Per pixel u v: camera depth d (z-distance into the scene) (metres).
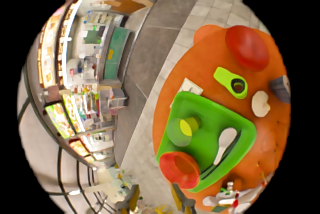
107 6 1.046
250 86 0.112
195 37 0.431
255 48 0.055
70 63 2.470
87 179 4.108
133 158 2.945
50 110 1.240
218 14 0.371
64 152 2.206
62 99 1.611
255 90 0.101
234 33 0.079
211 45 0.172
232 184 0.098
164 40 1.162
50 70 0.780
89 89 2.048
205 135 0.228
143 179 2.663
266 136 0.065
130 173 4.083
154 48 1.371
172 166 0.309
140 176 2.837
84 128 3.262
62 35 0.562
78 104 2.497
